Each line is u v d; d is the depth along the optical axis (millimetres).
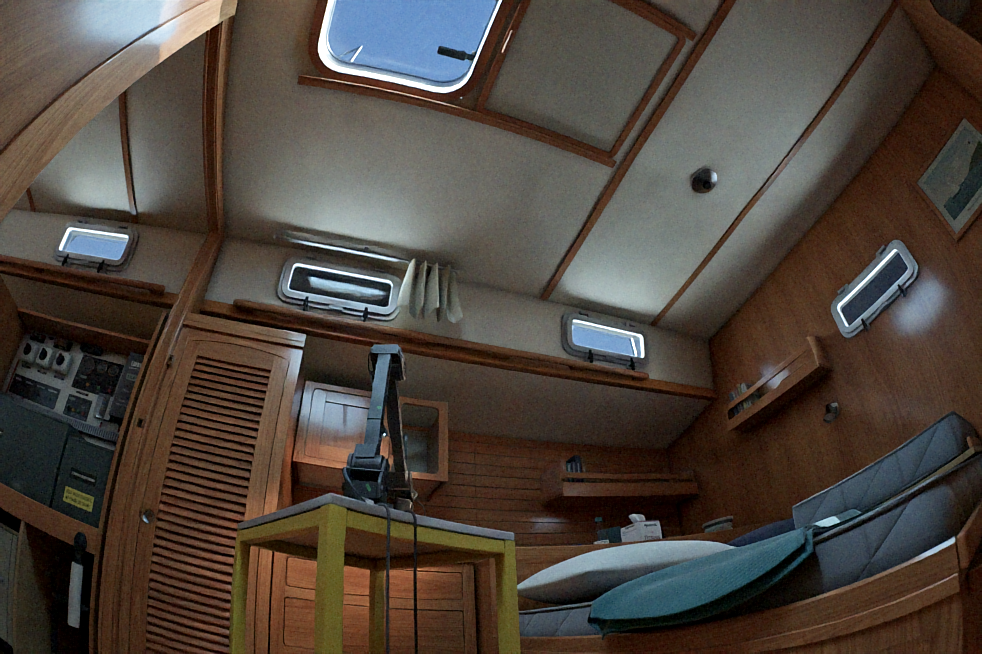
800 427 1650
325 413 1656
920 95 947
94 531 815
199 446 1126
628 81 1217
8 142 267
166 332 1237
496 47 1152
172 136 1225
